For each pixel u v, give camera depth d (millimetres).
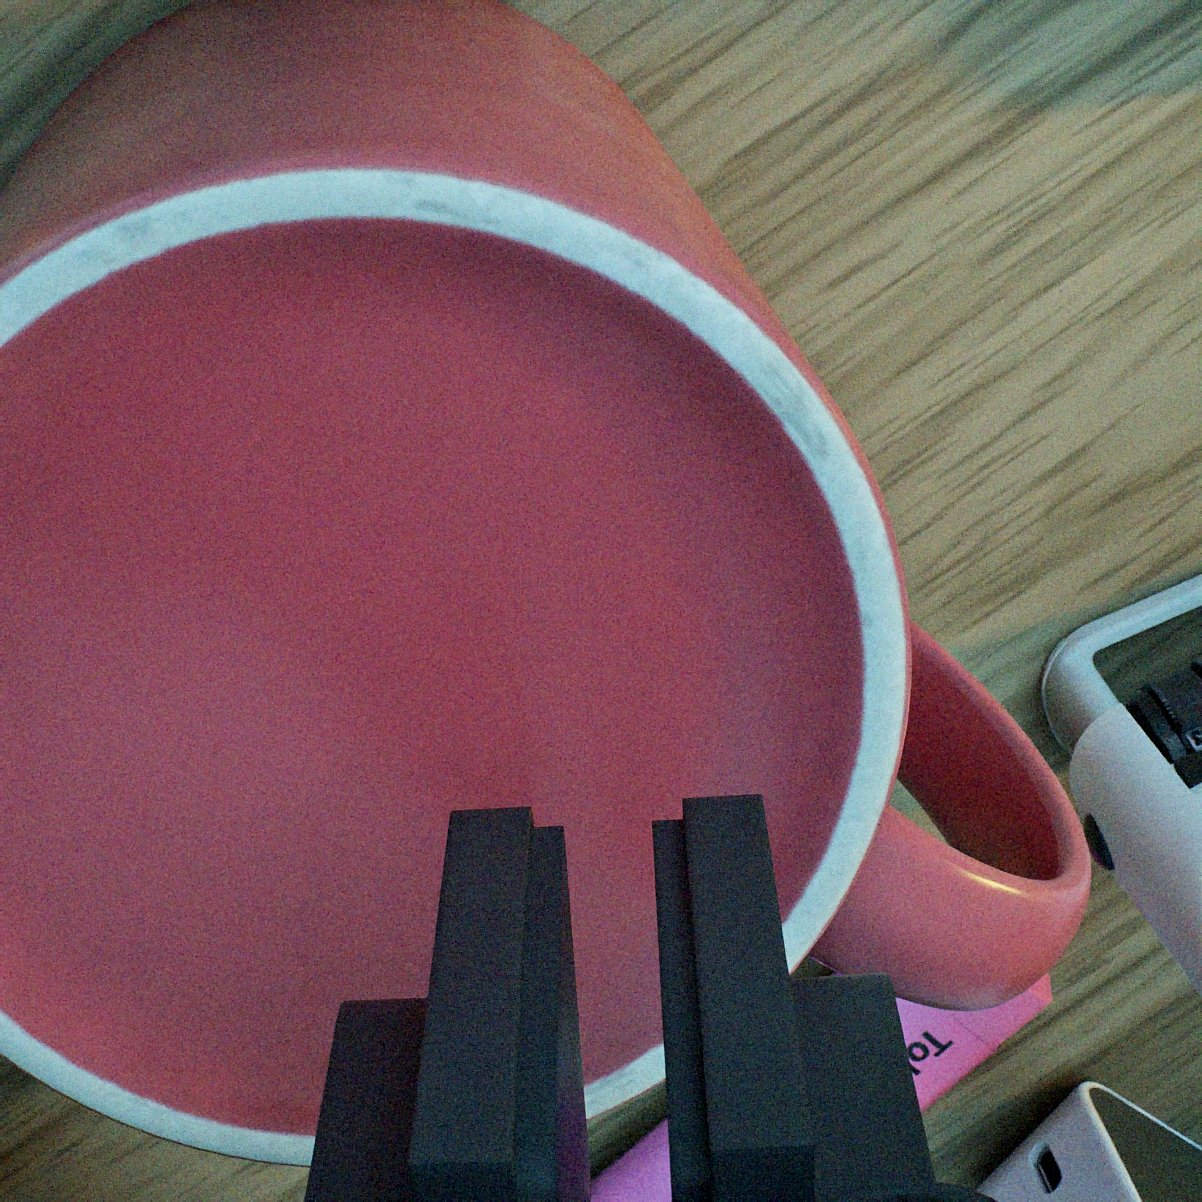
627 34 232
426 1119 107
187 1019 164
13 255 141
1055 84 240
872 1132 117
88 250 137
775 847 164
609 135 176
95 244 137
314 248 140
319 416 146
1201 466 262
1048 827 209
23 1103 279
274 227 138
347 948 163
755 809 135
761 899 125
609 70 233
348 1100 122
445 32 191
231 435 146
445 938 123
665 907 127
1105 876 285
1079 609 268
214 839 158
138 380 143
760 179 240
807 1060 123
